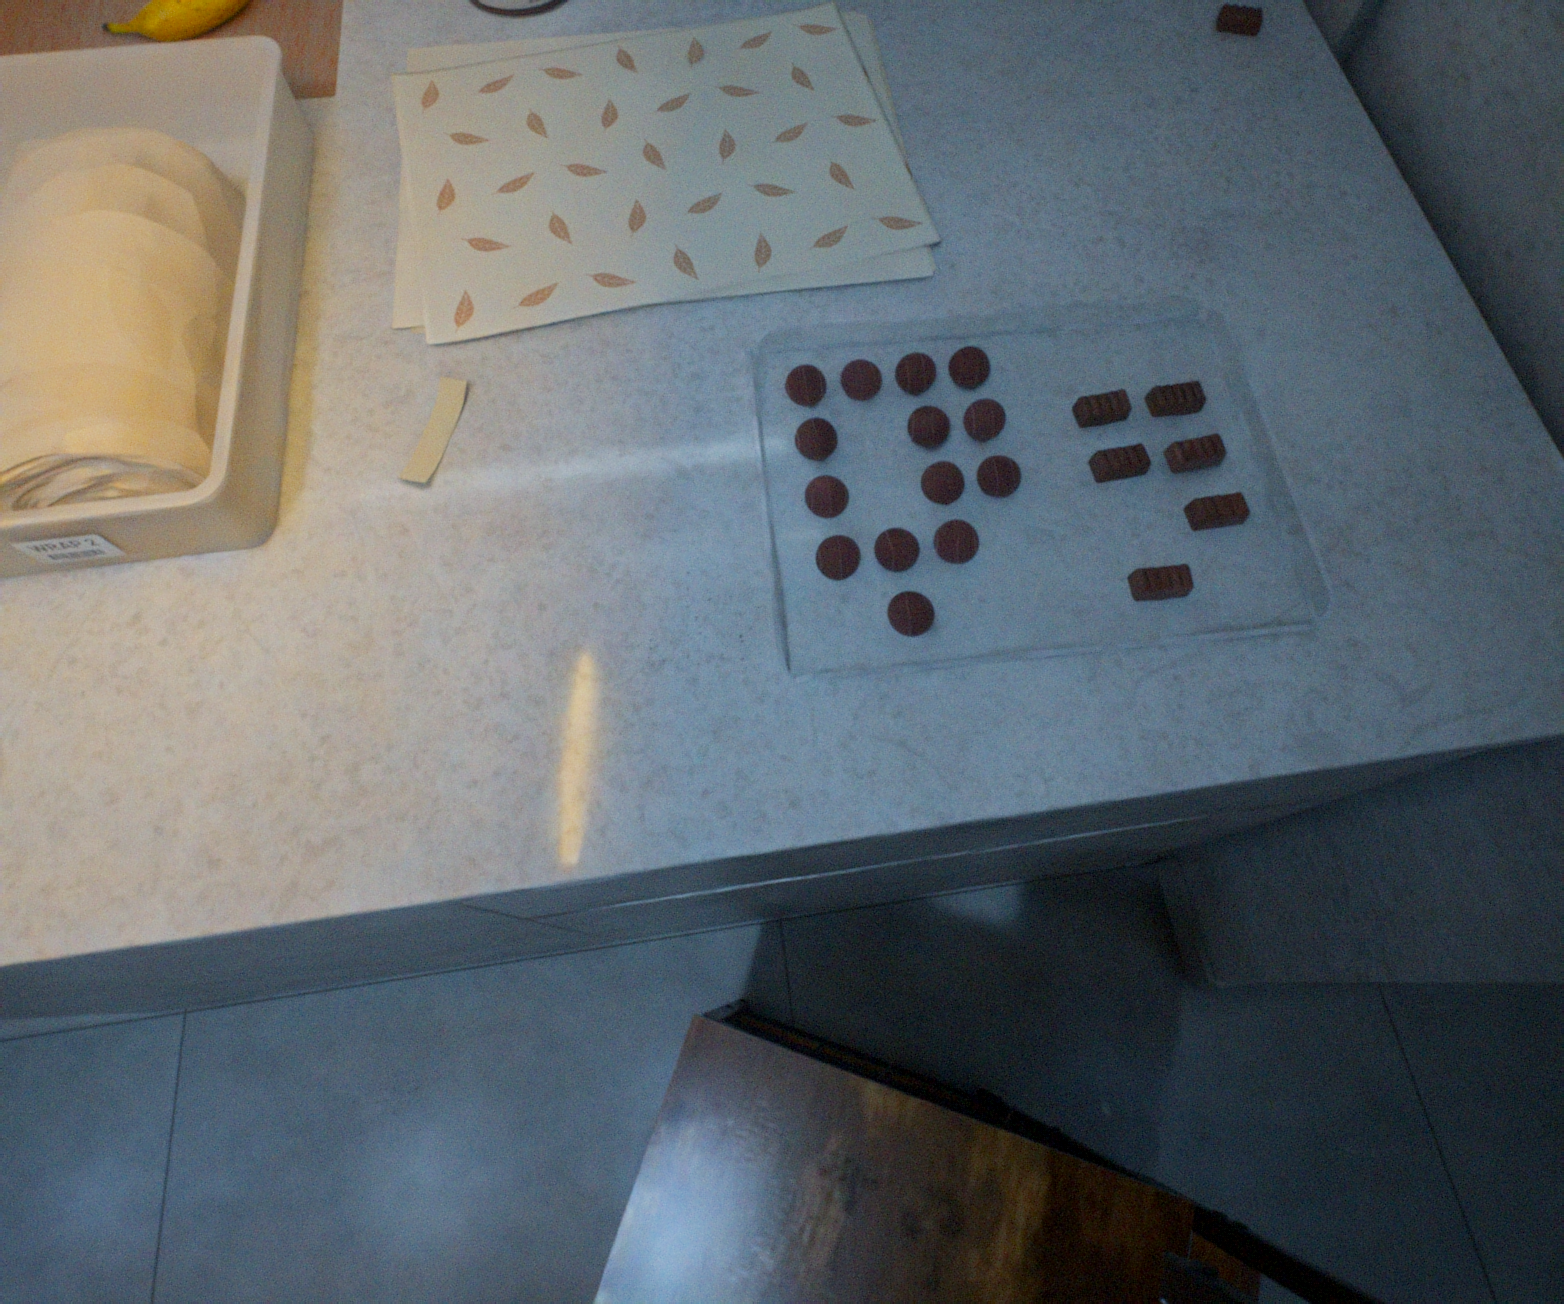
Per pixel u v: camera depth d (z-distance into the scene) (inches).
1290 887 41.68
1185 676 21.86
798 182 27.97
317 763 20.72
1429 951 33.27
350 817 20.24
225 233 24.69
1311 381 25.47
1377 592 22.84
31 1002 33.48
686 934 53.29
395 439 24.28
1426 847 32.75
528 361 25.38
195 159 24.61
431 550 22.95
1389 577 23.02
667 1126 25.70
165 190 23.14
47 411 19.82
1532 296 25.82
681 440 24.39
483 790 20.52
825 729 21.21
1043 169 28.68
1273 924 43.51
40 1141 48.62
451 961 45.37
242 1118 49.19
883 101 29.50
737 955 52.87
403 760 20.77
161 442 20.56
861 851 28.19
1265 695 21.70
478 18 31.24
